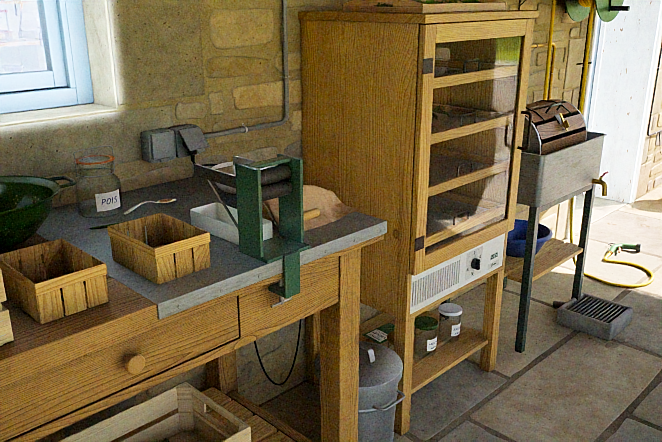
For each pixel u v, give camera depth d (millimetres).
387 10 1870
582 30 3414
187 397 1776
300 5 2031
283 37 1986
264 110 2025
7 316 967
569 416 2249
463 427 2194
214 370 2011
